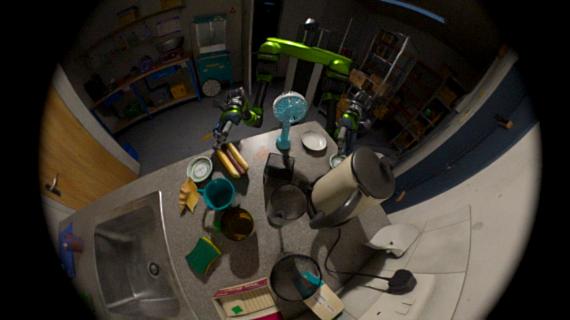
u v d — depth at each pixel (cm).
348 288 21.9
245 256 26.5
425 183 78.9
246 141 47.1
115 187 54.9
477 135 30.2
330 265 28.0
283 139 45.3
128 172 80.5
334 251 30.5
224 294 16.5
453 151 52.8
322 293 15.6
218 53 149.8
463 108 54.3
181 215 27.9
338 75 56.9
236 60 210.8
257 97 73.8
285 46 56.9
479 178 11.6
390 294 10.7
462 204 14.0
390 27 168.7
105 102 60.5
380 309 8.9
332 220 18.4
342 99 173.2
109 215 15.8
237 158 38.3
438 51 104.9
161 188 30.0
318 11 169.9
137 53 76.4
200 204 31.3
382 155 25.8
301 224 34.0
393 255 23.1
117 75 69.7
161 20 65.2
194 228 27.1
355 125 41.4
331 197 26.9
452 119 74.6
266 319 13.6
